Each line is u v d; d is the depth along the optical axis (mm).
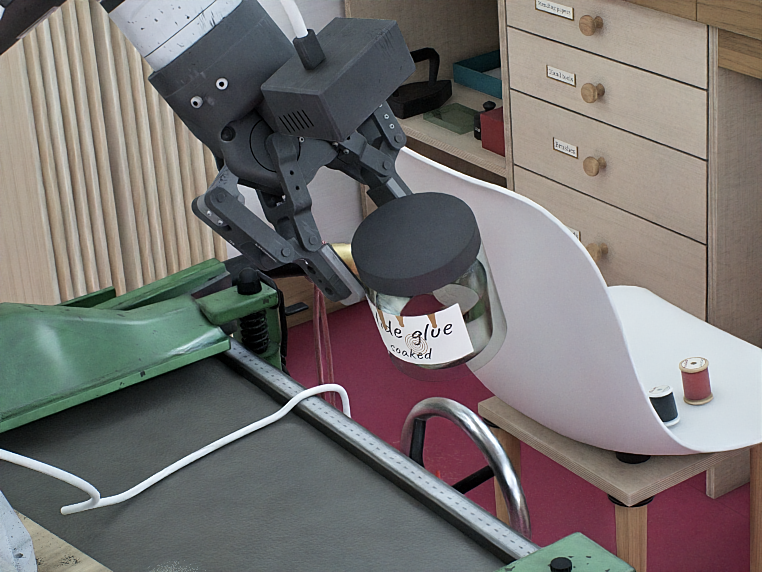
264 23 938
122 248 2948
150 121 2895
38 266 2852
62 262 2857
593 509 2798
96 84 2801
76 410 1550
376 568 1292
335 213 3475
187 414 1528
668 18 2538
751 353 2276
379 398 3187
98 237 2886
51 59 2743
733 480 2811
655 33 2572
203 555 1325
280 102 885
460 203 963
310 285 3474
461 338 963
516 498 1547
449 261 930
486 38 3495
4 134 2771
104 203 2879
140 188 2915
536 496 2847
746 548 2666
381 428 3087
